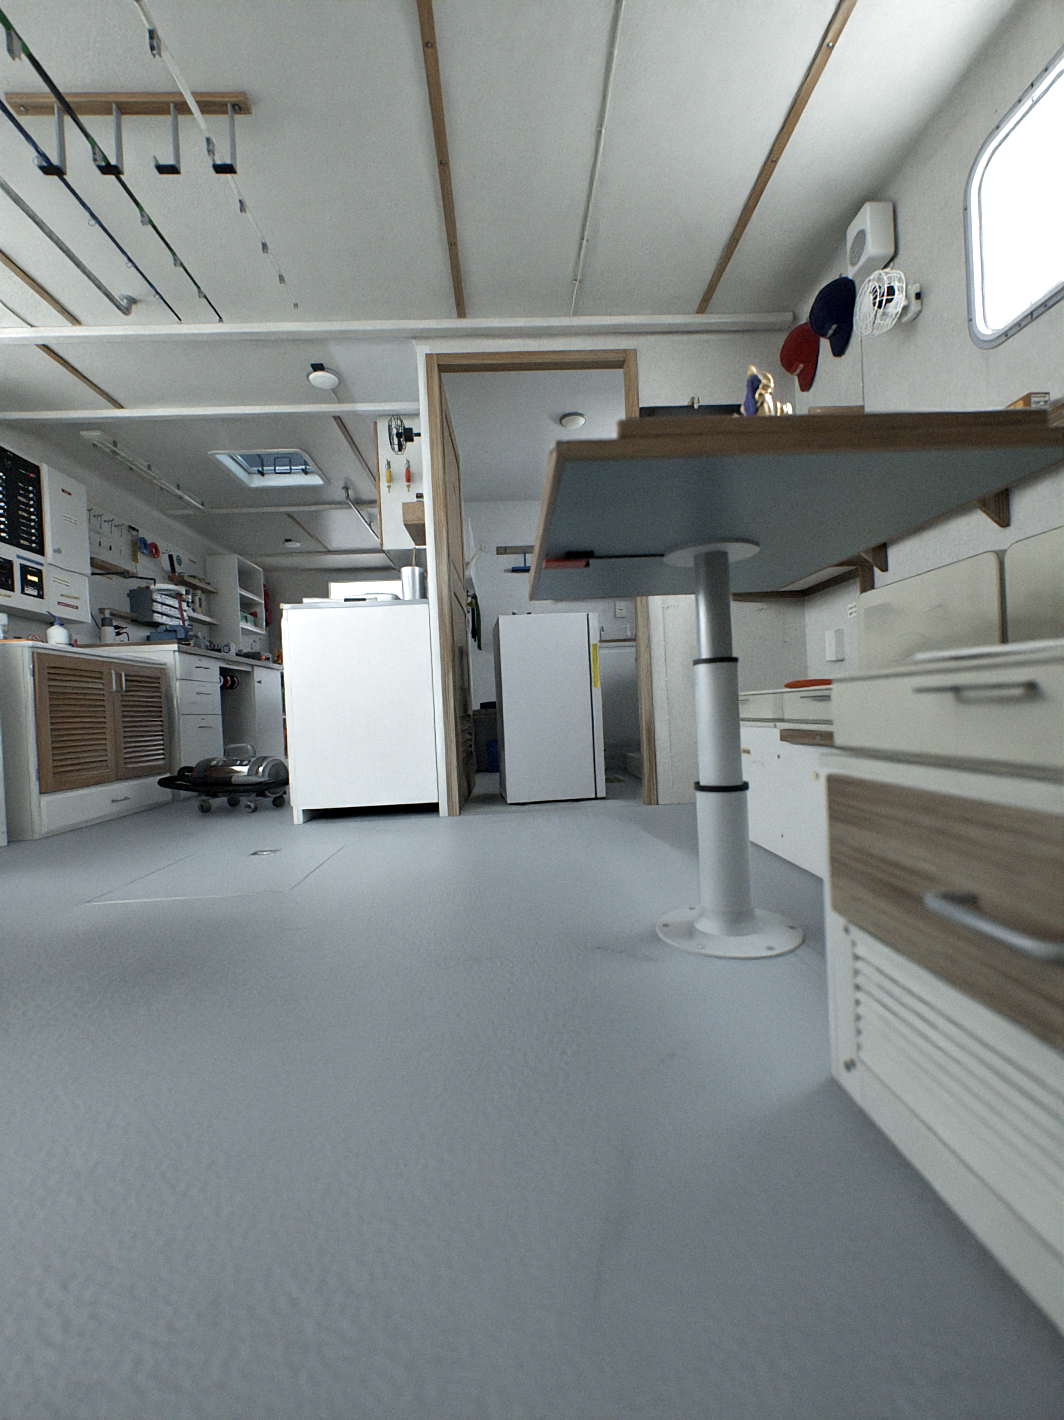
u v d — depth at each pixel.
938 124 1.668
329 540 5.279
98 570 3.679
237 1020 0.862
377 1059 0.746
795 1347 0.392
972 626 1.543
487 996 0.898
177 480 3.842
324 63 1.446
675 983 0.911
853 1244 0.464
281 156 1.678
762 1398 0.364
